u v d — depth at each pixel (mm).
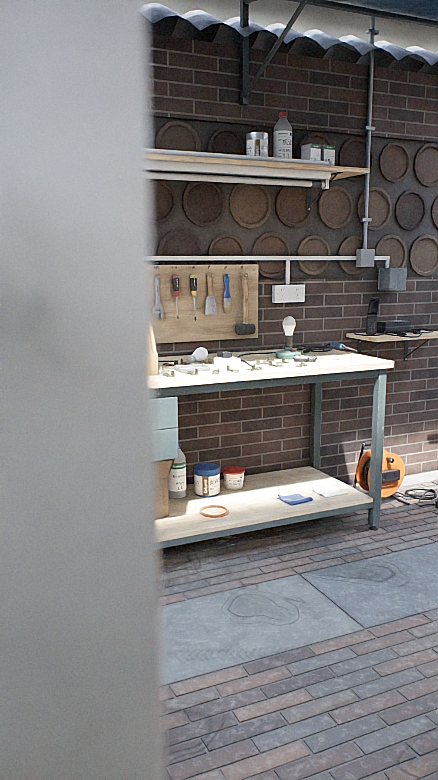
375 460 2993
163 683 1953
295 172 2904
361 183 3404
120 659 139
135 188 122
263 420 3388
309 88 3165
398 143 3439
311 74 3156
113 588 135
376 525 3062
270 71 3067
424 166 3546
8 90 110
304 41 3320
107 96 117
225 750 1683
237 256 3153
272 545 2908
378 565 2710
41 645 131
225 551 2851
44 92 113
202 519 2788
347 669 2018
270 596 2461
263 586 2538
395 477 3336
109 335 125
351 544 2915
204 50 2920
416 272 3641
